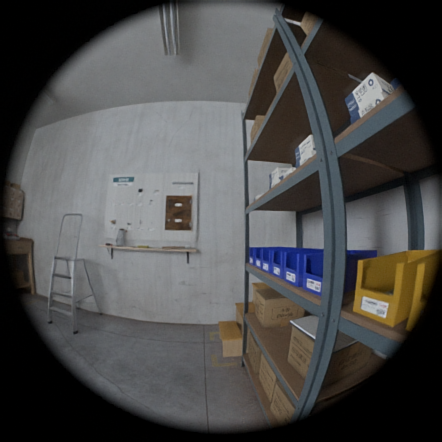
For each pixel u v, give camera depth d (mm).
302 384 447
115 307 2040
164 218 2213
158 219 2205
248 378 1053
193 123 2441
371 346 207
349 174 556
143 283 2128
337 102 665
